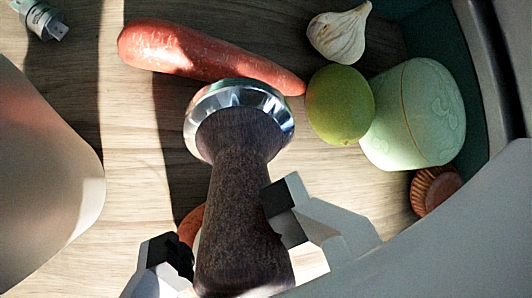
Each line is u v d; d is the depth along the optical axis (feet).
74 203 0.292
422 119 0.680
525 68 0.673
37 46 0.561
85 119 0.616
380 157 0.880
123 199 0.631
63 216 0.241
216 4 0.798
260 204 0.334
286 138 0.481
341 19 0.791
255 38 0.832
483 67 0.743
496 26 0.865
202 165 0.719
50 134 0.212
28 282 0.476
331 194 0.858
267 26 0.855
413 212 1.011
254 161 0.393
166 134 0.694
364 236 0.203
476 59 0.770
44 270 0.500
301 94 0.865
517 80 0.695
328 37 0.786
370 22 1.068
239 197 0.335
